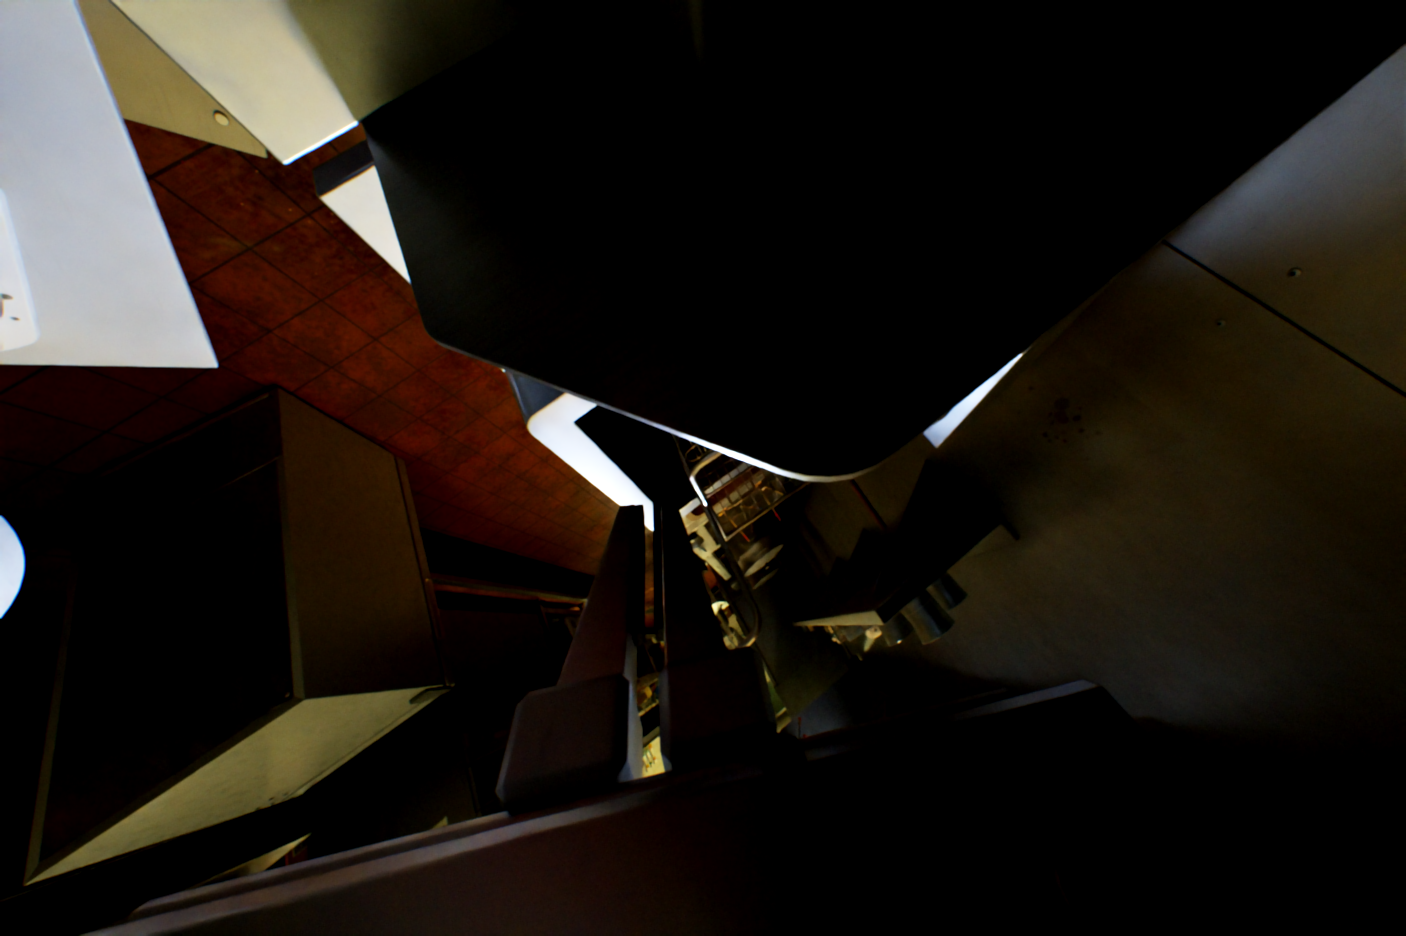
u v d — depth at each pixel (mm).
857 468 151
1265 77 192
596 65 282
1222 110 188
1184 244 320
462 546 2010
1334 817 443
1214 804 572
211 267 855
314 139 277
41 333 371
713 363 177
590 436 280
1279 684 424
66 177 323
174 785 707
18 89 287
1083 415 467
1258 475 352
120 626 824
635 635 66
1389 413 272
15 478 909
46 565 1063
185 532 906
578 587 3088
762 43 263
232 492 944
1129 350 392
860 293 179
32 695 981
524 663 2058
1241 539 388
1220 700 495
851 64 241
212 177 772
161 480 962
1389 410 272
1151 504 449
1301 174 256
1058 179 187
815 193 206
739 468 501
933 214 190
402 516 1305
